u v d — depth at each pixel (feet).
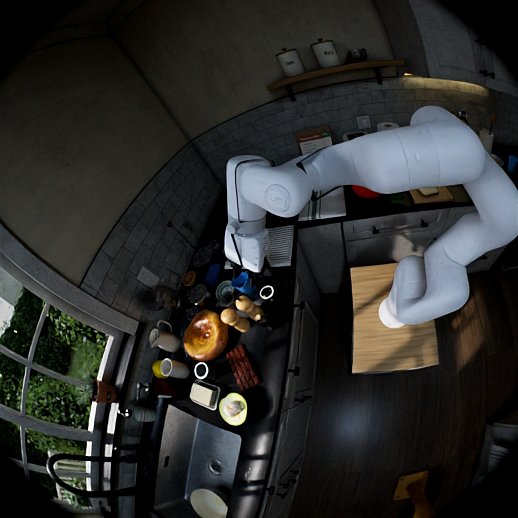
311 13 1.151
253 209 1.026
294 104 2.790
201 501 1.184
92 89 1.408
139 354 2.203
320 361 4.069
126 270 2.279
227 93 2.754
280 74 2.327
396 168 0.519
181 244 3.340
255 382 1.711
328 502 1.588
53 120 1.028
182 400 1.886
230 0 1.021
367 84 2.065
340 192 2.774
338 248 3.184
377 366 1.614
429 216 2.125
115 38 1.238
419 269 1.104
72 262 1.571
